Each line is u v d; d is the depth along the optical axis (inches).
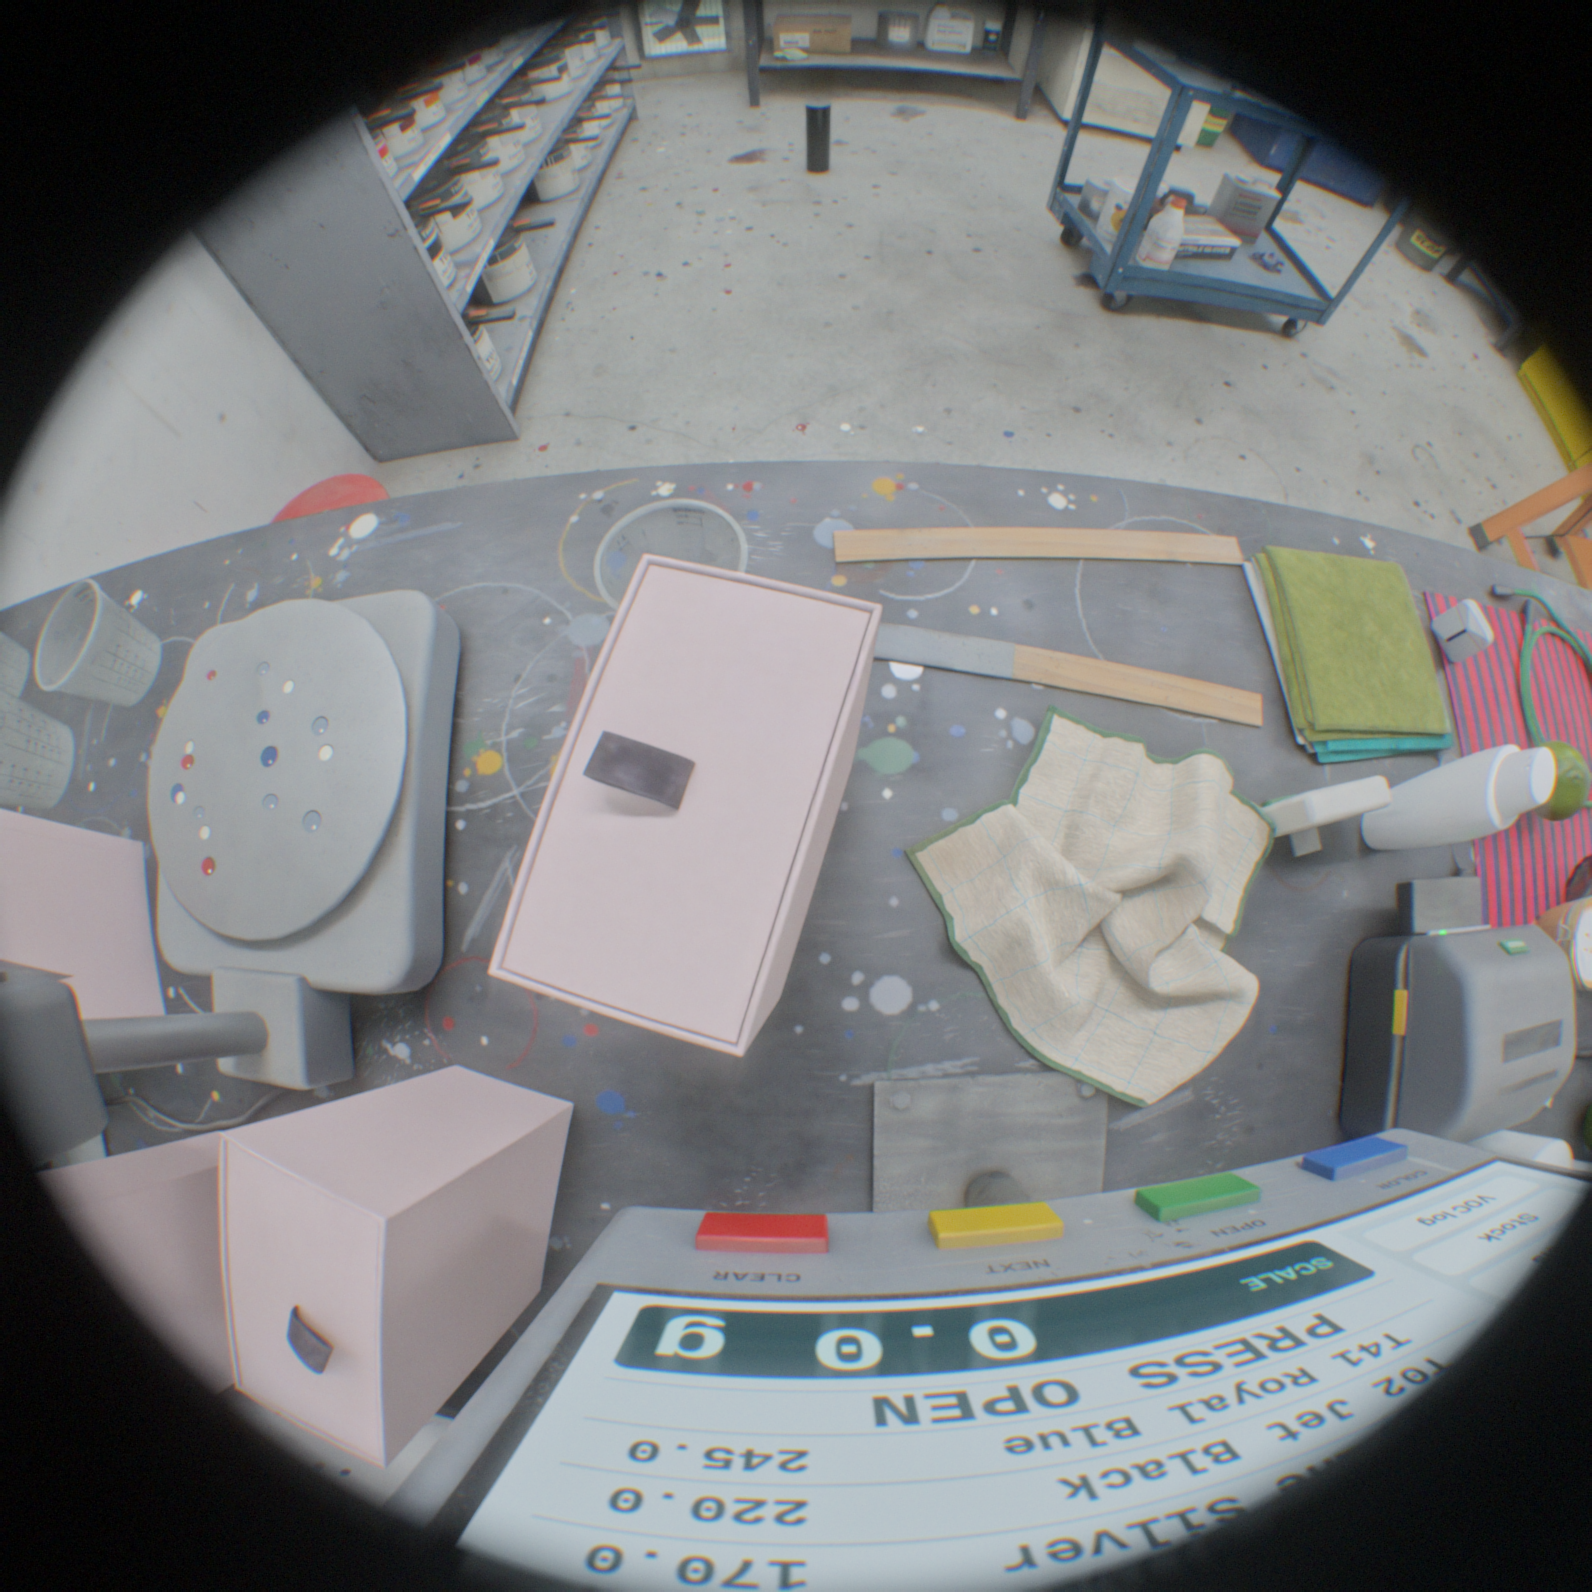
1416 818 14.89
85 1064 5.44
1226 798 17.33
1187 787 17.00
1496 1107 11.13
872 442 60.08
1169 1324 5.60
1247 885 17.23
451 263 42.29
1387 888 17.31
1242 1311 5.48
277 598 19.09
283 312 37.30
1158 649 18.62
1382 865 17.45
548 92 50.04
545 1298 15.24
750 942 8.56
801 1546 2.84
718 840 8.79
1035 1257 8.08
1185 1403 4.09
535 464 59.92
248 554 19.48
